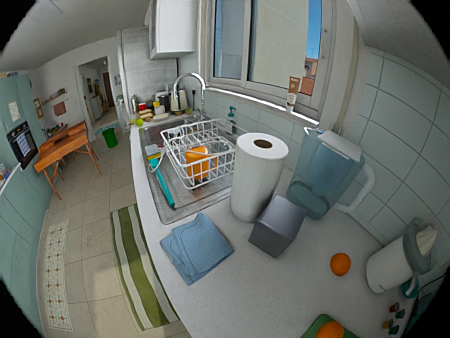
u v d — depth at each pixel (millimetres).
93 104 3832
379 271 147
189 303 207
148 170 549
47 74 1043
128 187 1624
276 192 483
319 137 286
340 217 378
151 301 671
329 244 307
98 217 1192
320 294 199
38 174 932
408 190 170
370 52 163
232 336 147
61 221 975
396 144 195
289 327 150
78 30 728
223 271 275
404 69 94
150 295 710
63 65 1265
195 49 898
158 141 1026
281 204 302
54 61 1018
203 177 501
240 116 774
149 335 430
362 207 330
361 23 91
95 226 1093
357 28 146
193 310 194
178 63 1310
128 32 778
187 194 470
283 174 564
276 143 301
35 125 877
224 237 349
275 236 253
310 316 160
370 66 185
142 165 580
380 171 258
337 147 254
